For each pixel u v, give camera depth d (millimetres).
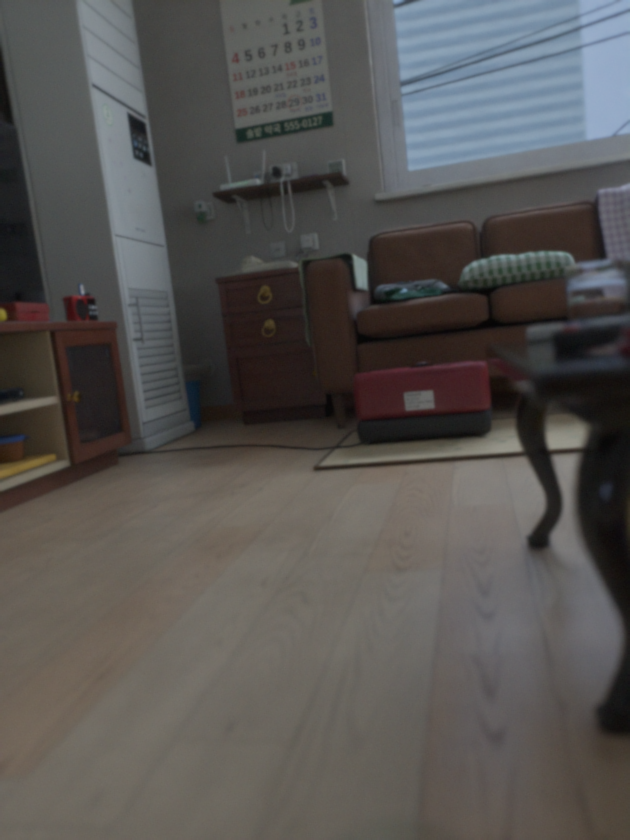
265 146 3235
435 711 654
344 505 1460
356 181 3173
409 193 3076
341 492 1581
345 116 3145
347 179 3137
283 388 2996
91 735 684
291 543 1234
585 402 603
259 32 3166
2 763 656
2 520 1704
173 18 3242
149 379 2694
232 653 824
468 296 2402
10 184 2228
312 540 1237
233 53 3201
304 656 795
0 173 2185
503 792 536
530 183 3027
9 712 750
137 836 535
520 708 644
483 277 2388
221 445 2502
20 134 2514
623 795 520
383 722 646
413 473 1695
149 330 2736
